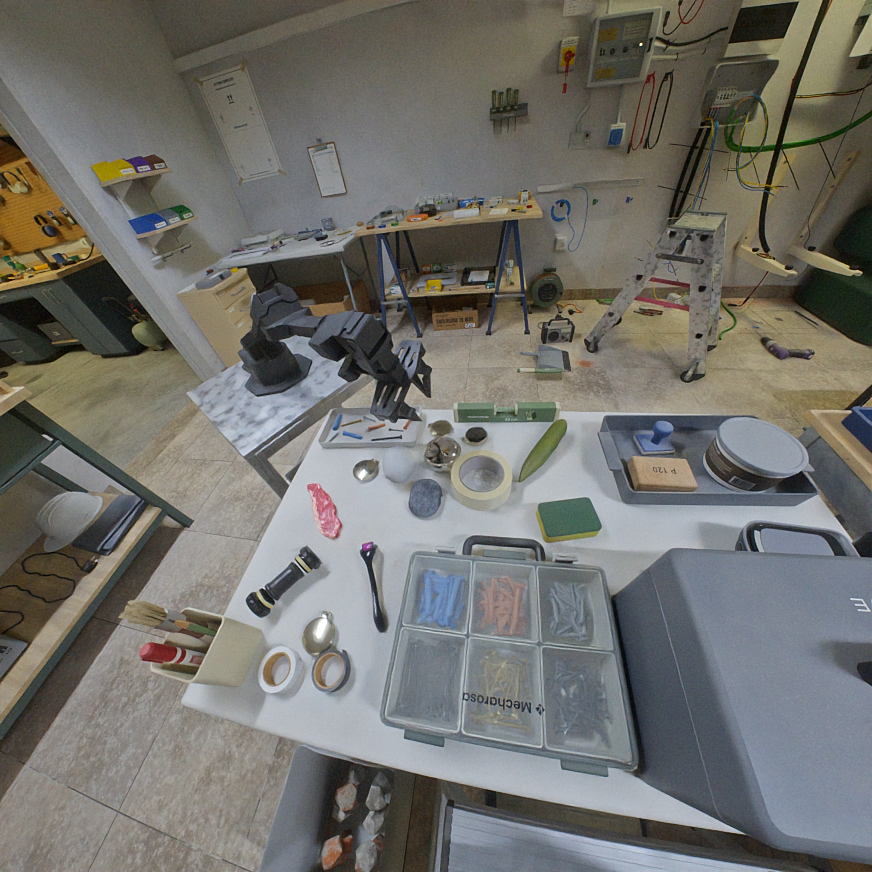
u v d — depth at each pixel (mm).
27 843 734
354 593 457
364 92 1784
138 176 1487
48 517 1177
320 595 461
